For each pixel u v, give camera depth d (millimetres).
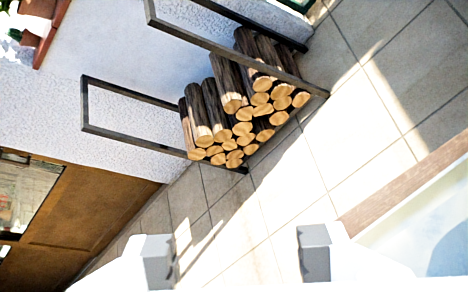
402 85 1524
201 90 2023
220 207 2225
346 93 1722
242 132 1851
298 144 1873
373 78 1632
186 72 2029
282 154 1940
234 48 1881
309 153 1809
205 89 1984
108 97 2082
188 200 2486
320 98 1830
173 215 2584
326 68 1841
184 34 1458
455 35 1407
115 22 1778
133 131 2282
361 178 1574
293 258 1750
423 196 580
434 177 567
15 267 3393
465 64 1359
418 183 607
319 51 1898
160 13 1777
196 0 1687
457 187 560
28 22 2042
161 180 2641
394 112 1526
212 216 2263
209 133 1843
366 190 1546
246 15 1828
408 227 603
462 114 1331
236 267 2019
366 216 662
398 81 1541
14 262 3333
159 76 2024
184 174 2588
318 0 1978
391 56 1589
